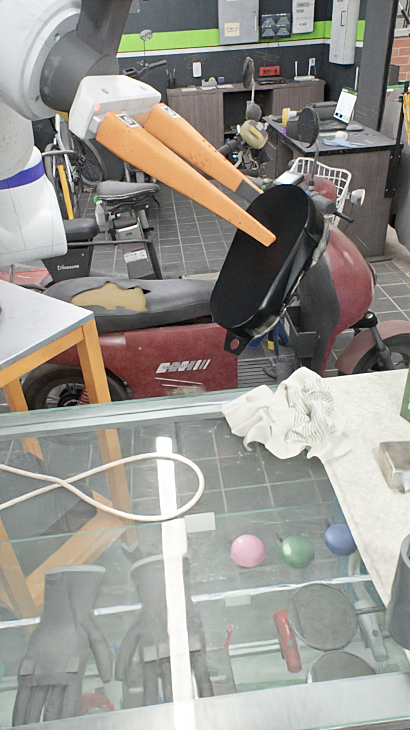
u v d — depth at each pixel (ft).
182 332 5.475
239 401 2.353
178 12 16.453
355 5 14.231
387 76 14.805
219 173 1.378
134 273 8.003
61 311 3.827
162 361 5.624
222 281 1.285
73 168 15.531
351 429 2.265
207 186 1.186
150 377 5.732
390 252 11.825
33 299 4.023
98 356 3.975
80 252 7.576
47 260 7.548
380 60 14.515
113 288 5.624
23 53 1.152
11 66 1.168
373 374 2.587
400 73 18.071
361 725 1.361
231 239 13.098
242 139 7.376
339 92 16.302
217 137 17.267
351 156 10.409
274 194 1.263
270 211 1.254
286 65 17.558
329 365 8.160
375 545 1.769
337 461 2.107
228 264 1.290
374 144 10.442
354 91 11.669
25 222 3.328
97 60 1.200
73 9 1.195
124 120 1.154
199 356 5.634
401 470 1.924
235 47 17.120
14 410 5.240
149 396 5.882
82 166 17.272
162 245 13.003
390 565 1.704
